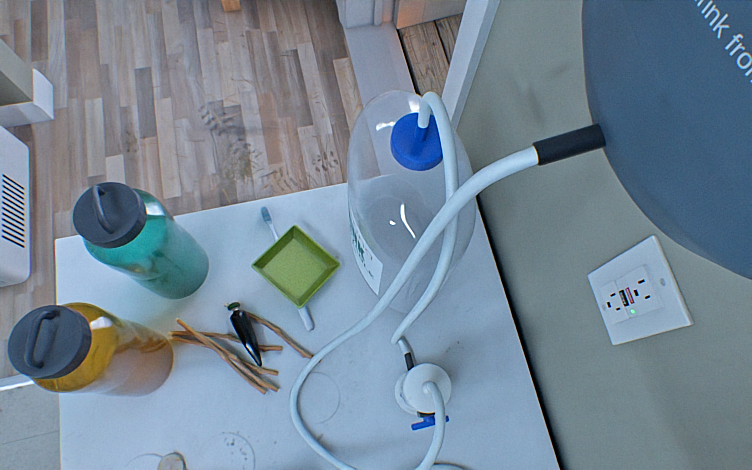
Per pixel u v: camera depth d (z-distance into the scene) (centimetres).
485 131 68.6
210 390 63.5
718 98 15.4
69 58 182.2
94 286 67.2
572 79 44.6
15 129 171.9
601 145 23.4
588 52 22.0
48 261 157.3
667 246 36.6
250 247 69.9
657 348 40.2
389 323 67.2
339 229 71.3
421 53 189.3
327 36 190.0
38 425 141.7
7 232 144.6
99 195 49.3
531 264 62.2
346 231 71.2
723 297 32.2
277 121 177.1
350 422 62.9
